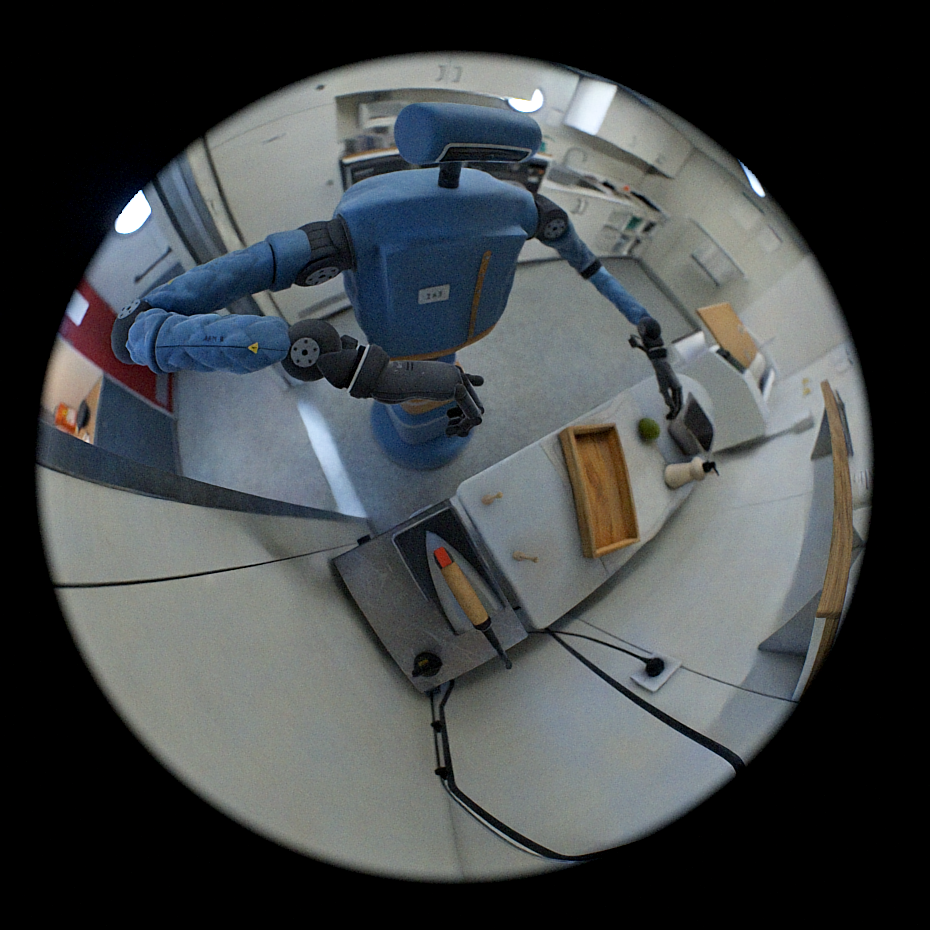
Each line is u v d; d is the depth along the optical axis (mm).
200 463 1334
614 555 597
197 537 211
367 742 243
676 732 166
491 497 534
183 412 1379
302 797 80
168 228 244
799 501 296
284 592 341
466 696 584
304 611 363
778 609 186
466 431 355
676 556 636
